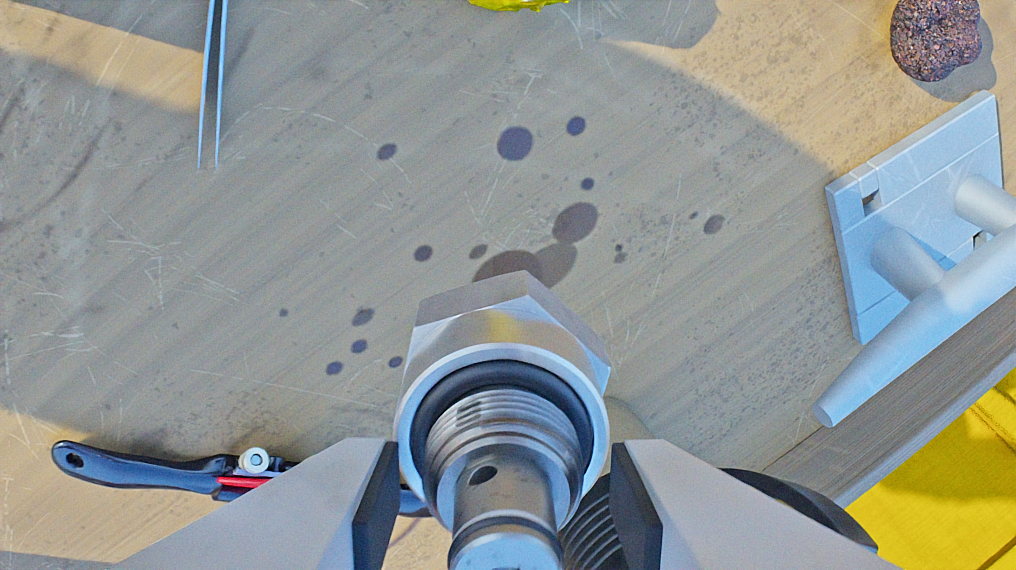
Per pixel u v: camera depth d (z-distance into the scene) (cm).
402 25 30.9
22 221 29.8
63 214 30.3
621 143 36.2
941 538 118.2
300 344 36.4
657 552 9.4
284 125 31.5
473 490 10.5
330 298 35.8
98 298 32.4
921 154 40.5
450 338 12.7
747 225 40.5
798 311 44.6
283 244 33.9
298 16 29.5
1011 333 46.5
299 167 32.5
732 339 44.0
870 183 40.3
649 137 36.5
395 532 43.8
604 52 33.8
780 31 35.7
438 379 12.2
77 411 34.6
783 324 44.7
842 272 44.0
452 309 13.7
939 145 40.6
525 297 13.3
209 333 34.8
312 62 30.6
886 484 130.2
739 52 35.6
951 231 44.1
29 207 29.6
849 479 46.7
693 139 37.2
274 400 37.5
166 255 32.5
